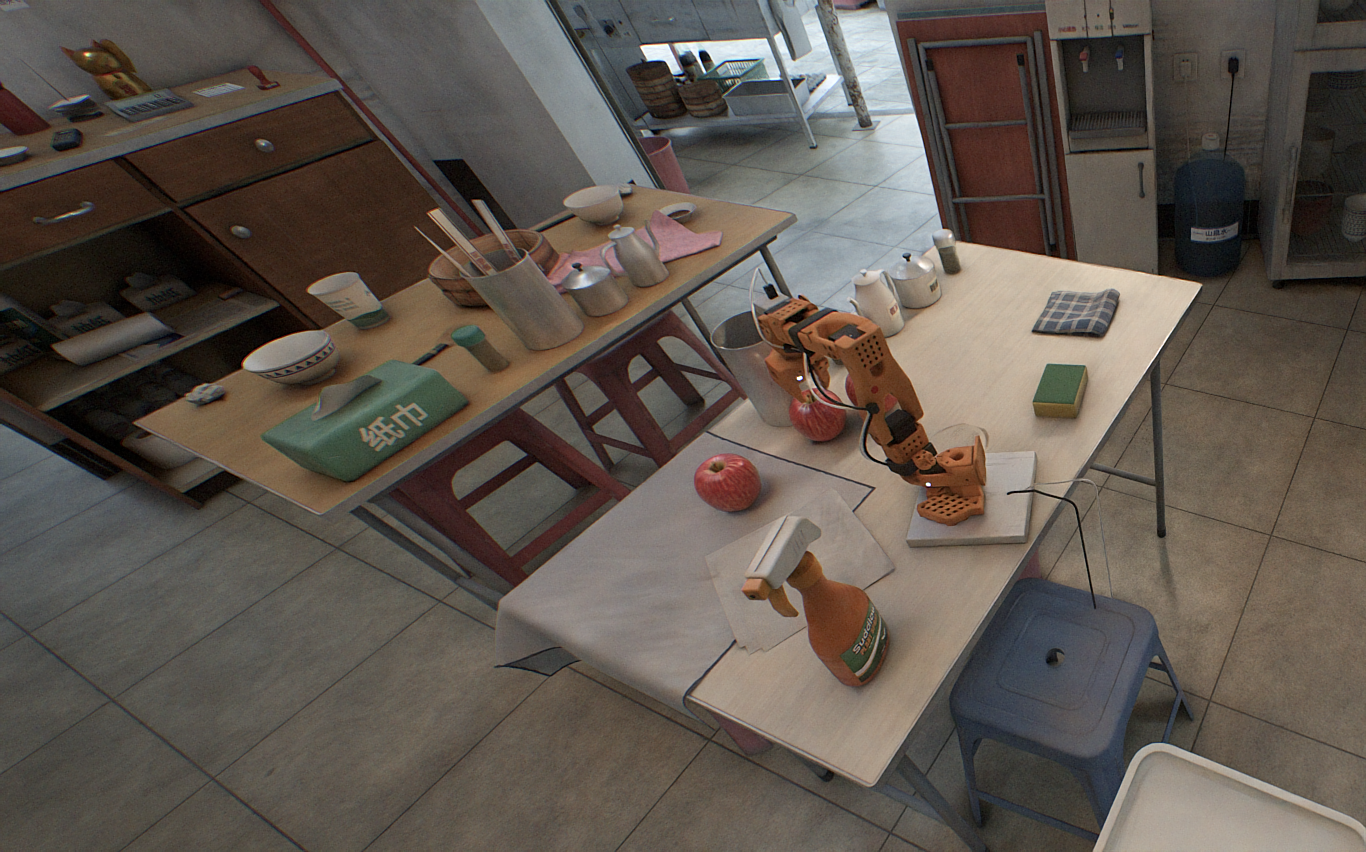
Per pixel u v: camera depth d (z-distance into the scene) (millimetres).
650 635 795
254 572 1862
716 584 838
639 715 1507
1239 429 2027
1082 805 1325
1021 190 2505
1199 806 606
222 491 2097
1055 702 997
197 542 1953
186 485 2013
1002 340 1163
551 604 833
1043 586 1138
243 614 1765
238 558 1901
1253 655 1522
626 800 1381
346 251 2174
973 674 1035
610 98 2816
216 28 2134
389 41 2357
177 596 1819
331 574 1841
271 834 1376
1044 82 2259
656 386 2340
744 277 2825
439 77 2441
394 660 1642
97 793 1456
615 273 1311
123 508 2070
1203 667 1509
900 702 721
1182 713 1439
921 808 1138
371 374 1068
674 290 1344
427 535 1159
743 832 1326
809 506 912
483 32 2330
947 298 1265
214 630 1735
